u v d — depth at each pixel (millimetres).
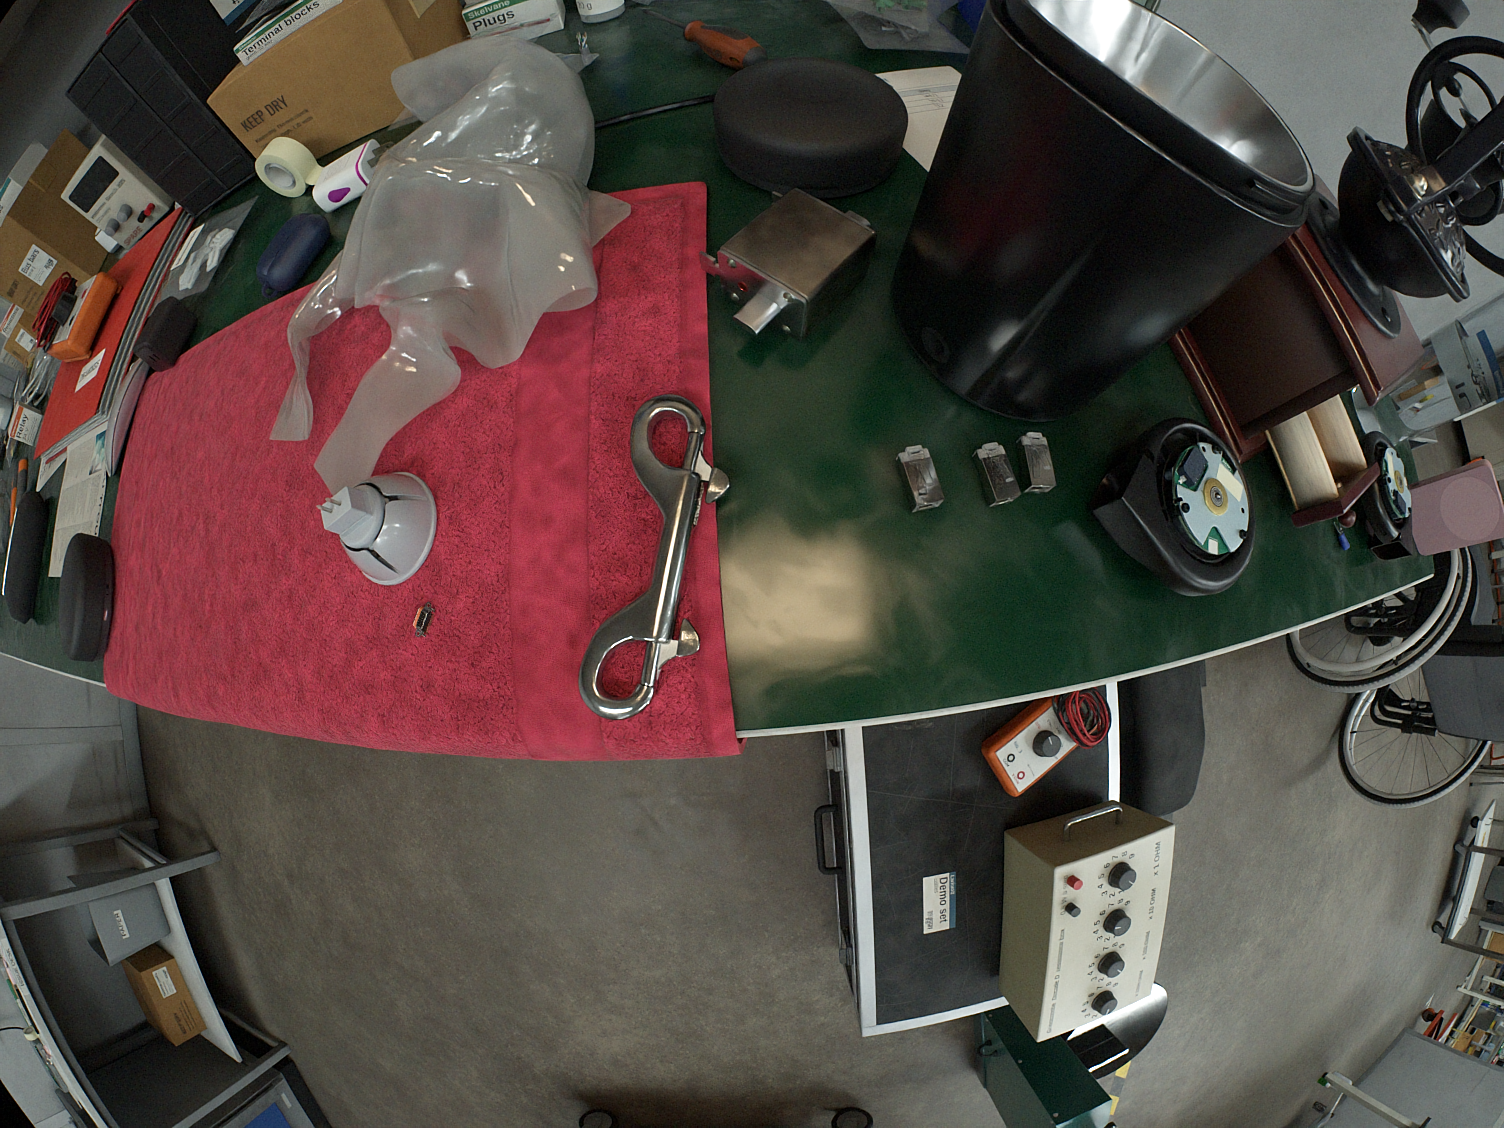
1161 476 174
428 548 184
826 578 192
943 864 641
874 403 204
